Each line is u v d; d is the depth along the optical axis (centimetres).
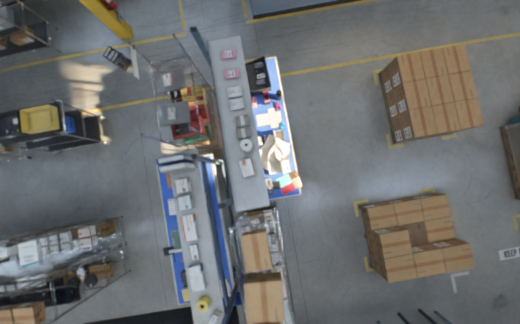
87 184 391.2
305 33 396.3
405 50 390.6
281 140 289.0
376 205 353.6
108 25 364.3
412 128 323.9
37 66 404.8
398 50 390.9
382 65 390.2
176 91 294.8
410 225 340.1
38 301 247.8
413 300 368.5
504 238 370.2
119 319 377.0
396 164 380.8
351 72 390.8
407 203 342.1
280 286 190.8
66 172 393.2
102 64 402.0
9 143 305.1
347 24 395.4
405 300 368.8
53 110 299.1
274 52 395.8
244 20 400.1
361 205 378.6
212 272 231.1
